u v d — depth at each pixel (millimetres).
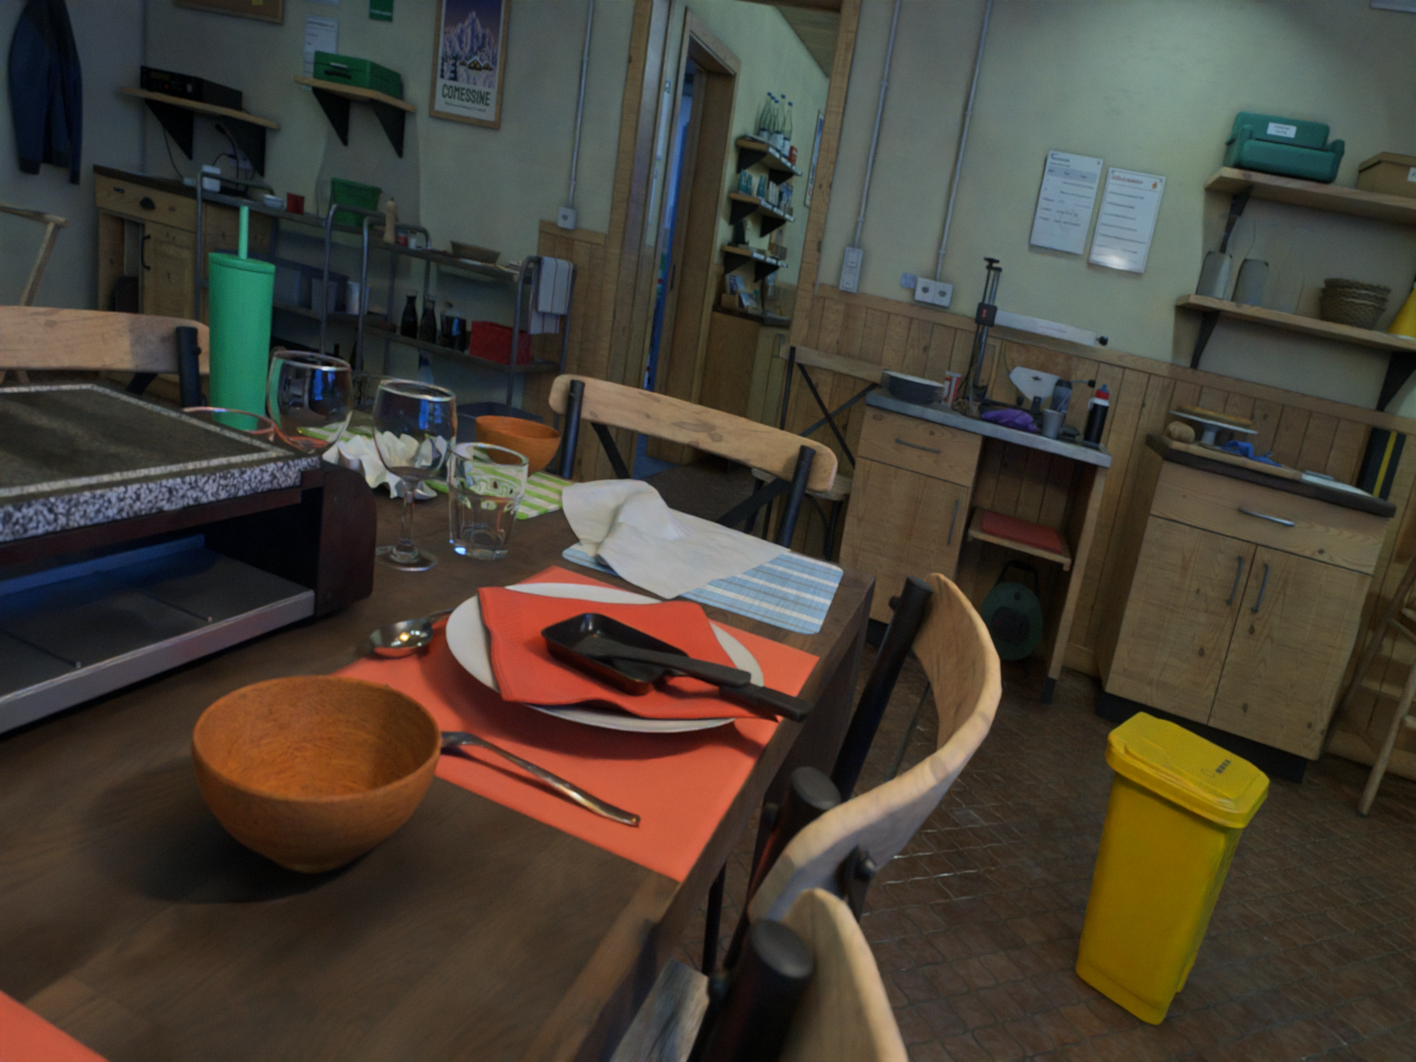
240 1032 368
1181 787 1783
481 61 4405
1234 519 3160
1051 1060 1731
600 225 4335
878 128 3855
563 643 751
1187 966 1989
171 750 530
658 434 1579
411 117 4582
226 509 596
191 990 382
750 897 468
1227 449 3134
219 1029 367
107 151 4991
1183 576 3241
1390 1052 1974
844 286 3952
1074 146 3621
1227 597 3205
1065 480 3818
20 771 485
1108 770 3028
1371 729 3584
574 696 669
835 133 3902
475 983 418
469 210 4553
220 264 1076
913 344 3937
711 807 599
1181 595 3253
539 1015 409
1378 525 3022
